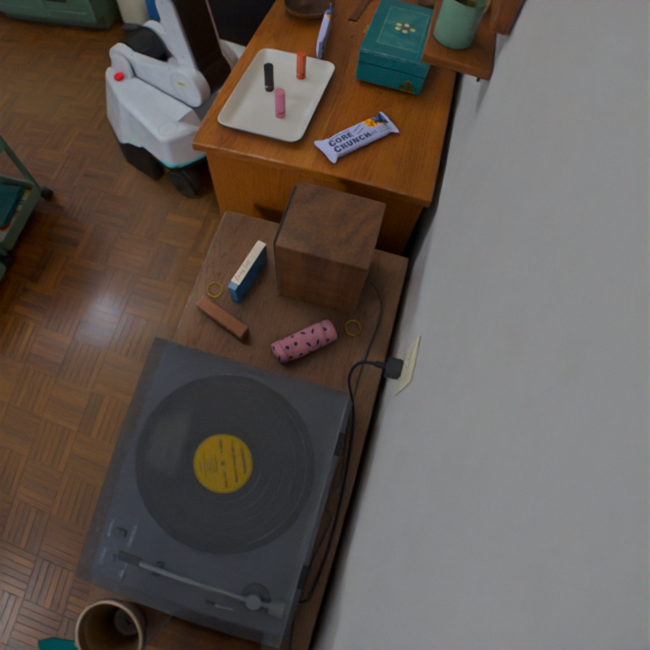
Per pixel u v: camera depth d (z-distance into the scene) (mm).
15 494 1356
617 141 214
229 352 873
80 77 1999
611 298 192
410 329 782
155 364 1553
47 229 1702
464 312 456
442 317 553
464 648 218
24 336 1547
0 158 1811
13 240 1575
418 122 895
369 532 602
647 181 180
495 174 468
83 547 1322
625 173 200
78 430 1453
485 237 448
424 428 483
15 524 1321
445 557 299
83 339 1562
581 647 135
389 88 923
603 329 193
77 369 1524
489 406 313
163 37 1524
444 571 291
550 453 209
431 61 614
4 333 1544
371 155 856
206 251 1711
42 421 1450
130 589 710
